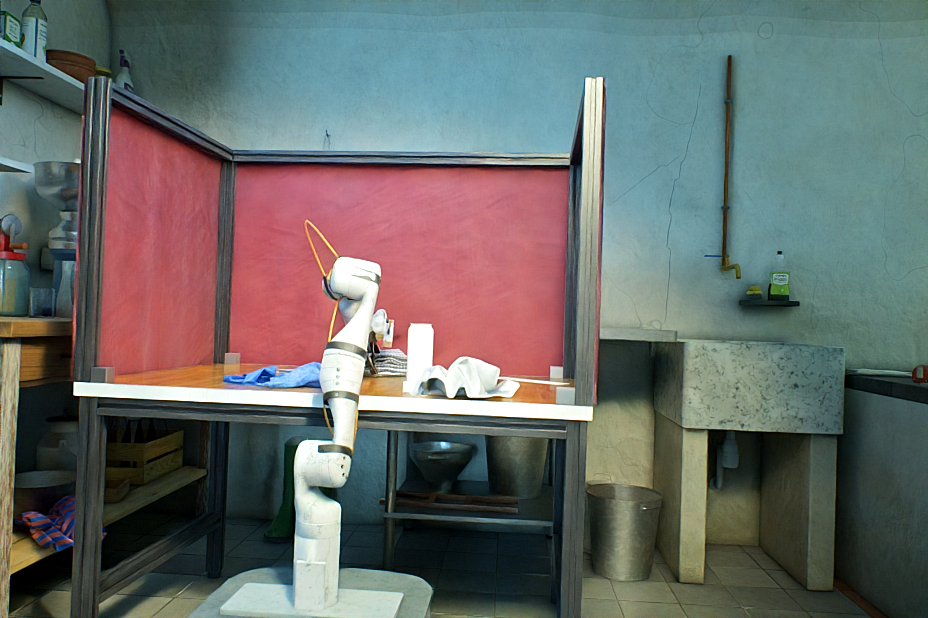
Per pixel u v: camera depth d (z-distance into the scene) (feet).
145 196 6.736
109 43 10.780
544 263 8.027
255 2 10.476
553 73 10.389
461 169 8.145
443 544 9.633
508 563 8.979
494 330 8.070
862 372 8.606
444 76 10.485
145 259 6.769
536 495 9.392
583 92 5.611
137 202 6.612
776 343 9.964
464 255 8.117
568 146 10.354
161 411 5.719
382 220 8.223
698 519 8.486
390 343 6.832
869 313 10.037
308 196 8.323
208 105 10.709
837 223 10.089
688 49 10.262
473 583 8.259
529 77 10.408
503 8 10.302
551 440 10.077
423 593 5.307
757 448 10.097
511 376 7.860
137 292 6.650
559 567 6.712
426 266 8.159
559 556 7.025
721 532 10.099
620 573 8.489
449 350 8.118
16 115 8.809
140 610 7.210
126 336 6.513
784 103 10.170
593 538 8.728
